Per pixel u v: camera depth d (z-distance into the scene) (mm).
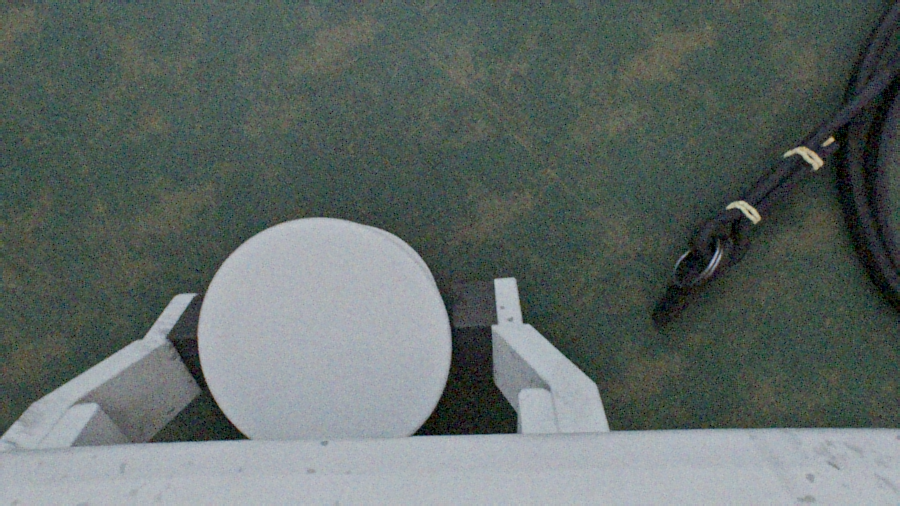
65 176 125
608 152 121
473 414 131
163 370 103
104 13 119
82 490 66
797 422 129
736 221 115
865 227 117
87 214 126
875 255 118
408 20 118
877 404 128
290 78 120
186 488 64
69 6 119
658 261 124
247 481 64
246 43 119
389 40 118
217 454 69
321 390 99
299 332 97
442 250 125
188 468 67
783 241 123
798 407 128
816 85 117
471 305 103
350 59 119
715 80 118
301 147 122
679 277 124
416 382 98
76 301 129
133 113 122
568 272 125
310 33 118
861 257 122
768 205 112
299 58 119
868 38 116
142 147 123
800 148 110
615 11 116
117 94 122
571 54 118
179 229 126
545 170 122
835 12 115
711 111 119
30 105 122
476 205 123
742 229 113
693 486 59
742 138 119
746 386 128
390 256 95
